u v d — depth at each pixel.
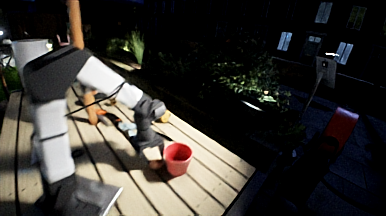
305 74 4.920
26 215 0.321
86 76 0.294
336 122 1.478
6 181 0.393
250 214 1.144
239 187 0.543
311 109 3.504
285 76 5.386
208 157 0.663
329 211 1.197
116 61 2.474
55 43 7.971
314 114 3.242
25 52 0.738
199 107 1.308
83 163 0.535
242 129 1.079
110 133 0.712
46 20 7.619
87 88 0.666
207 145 0.736
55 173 0.295
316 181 1.512
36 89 0.217
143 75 1.935
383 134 2.797
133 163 0.576
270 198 0.834
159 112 0.546
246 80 1.131
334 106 4.019
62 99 0.267
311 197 1.327
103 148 0.619
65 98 0.271
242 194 0.517
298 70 5.038
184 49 8.511
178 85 1.792
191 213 0.438
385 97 3.559
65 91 0.258
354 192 1.396
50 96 0.239
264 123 1.200
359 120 3.331
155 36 10.035
